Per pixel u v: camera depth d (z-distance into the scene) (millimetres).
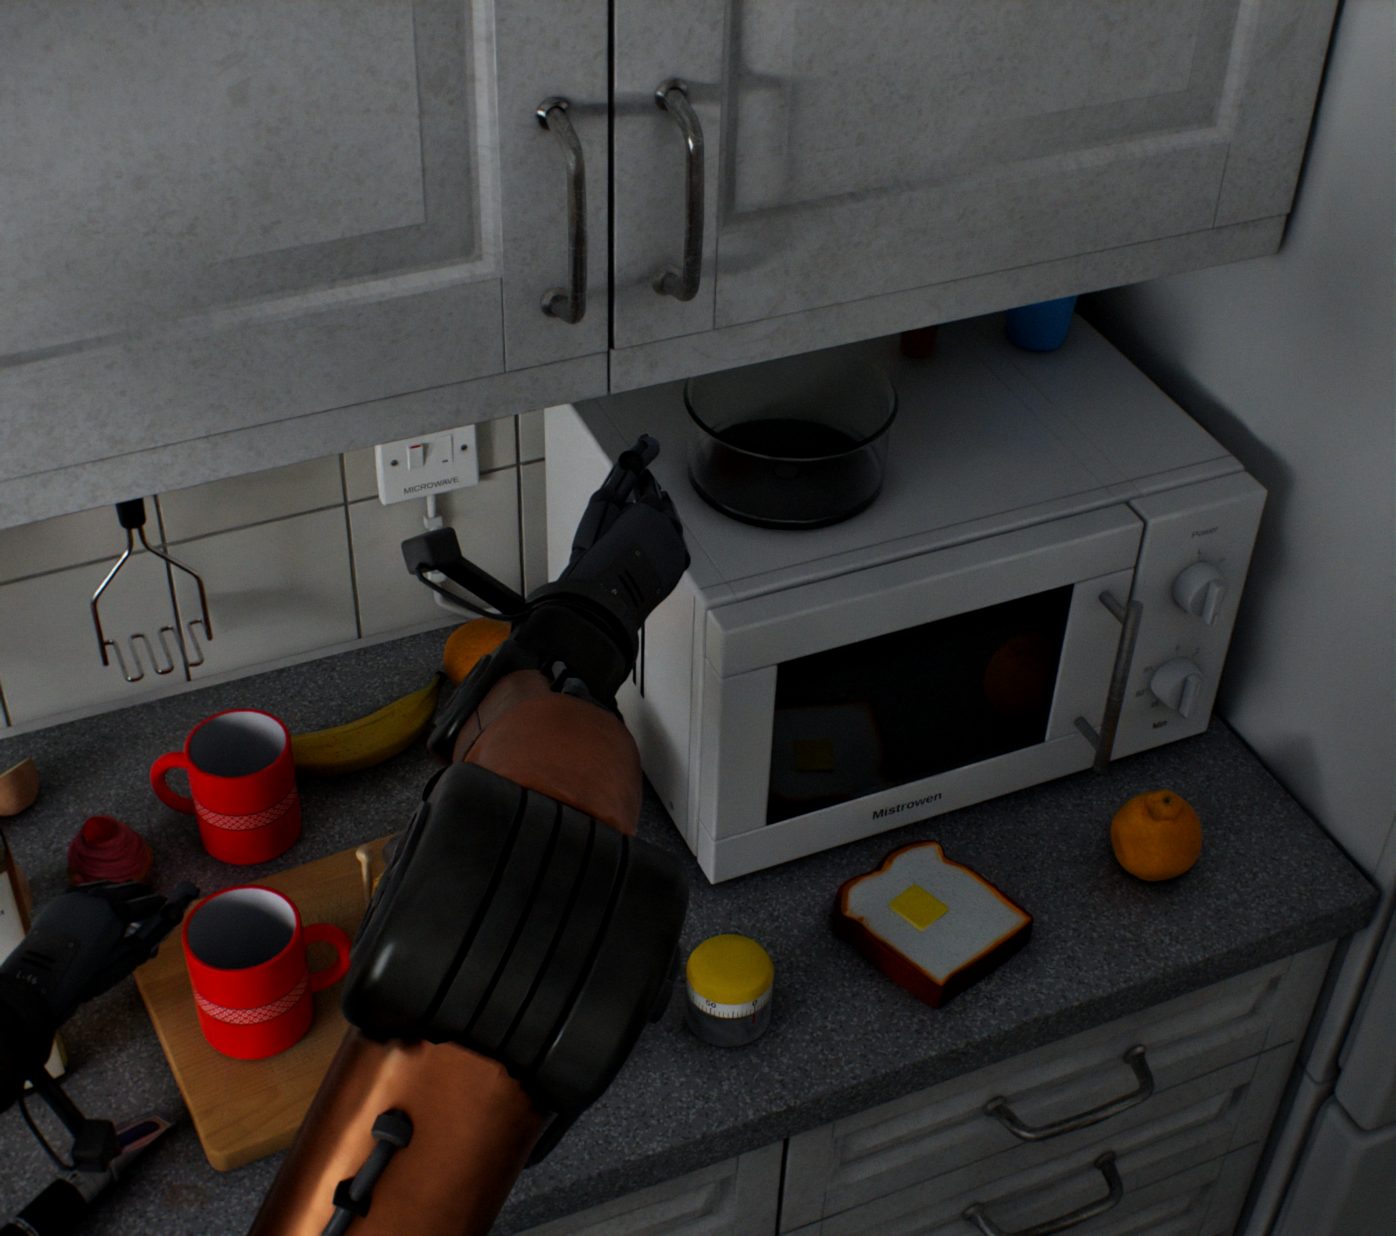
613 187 1222
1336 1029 1691
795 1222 1535
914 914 1510
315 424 1240
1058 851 1602
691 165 1182
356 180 1146
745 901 1552
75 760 1648
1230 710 1723
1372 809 1571
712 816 1498
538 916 628
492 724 752
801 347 1362
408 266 1203
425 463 1670
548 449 1662
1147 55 1326
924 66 1259
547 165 1190
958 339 1678
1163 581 1544
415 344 1230
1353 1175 1732
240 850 1552
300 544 1679
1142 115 1361
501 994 627
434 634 1784
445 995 628
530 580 1809
